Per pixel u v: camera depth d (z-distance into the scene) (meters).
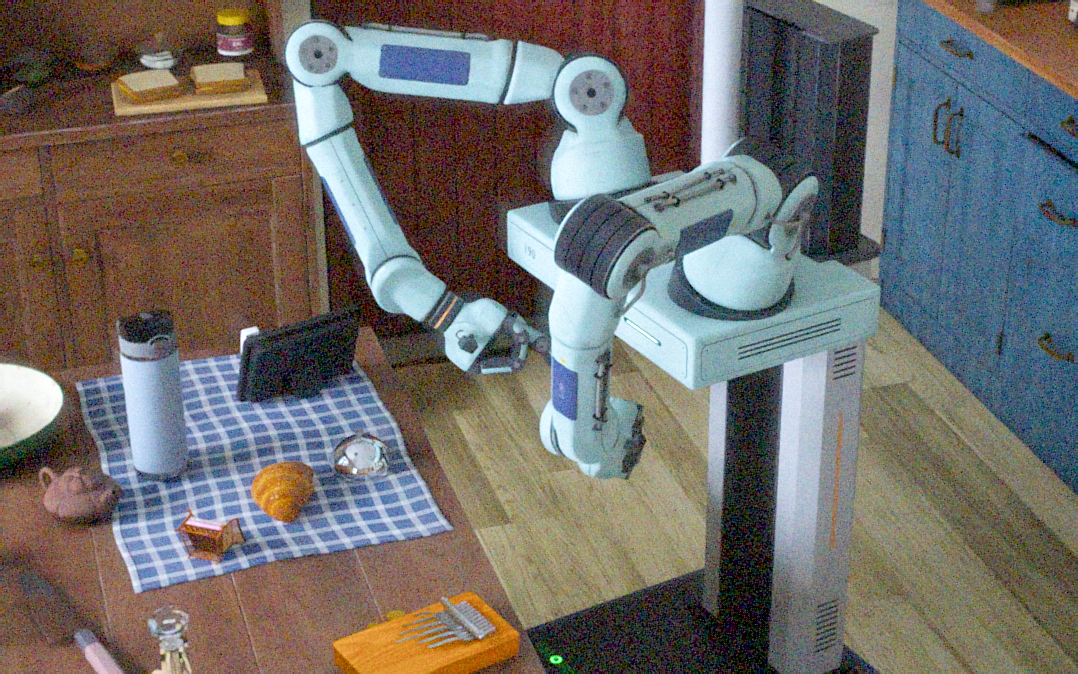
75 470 2.762
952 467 4.335
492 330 2.968
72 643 2.514
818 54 2.746
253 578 2.643
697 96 4.833
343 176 2.921
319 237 4.572
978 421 4.516
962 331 4.622
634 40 4.761
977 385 4.598
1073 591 3.904
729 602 3.307
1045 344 4.258
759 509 3.154
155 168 3.946
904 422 4.516
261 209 4.057
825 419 2.986
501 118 4.749
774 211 2.563
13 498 2.830
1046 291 4.222
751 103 2.917
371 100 4.632
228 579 2.641
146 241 4.011
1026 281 4.301
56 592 2.617
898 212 4.865
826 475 3.035
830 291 2.760
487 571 2.652
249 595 2.607
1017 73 4.205
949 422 4.513
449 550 2.699
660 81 4.828
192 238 4.037
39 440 2.876
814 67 2.761
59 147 3.870
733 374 2.694
